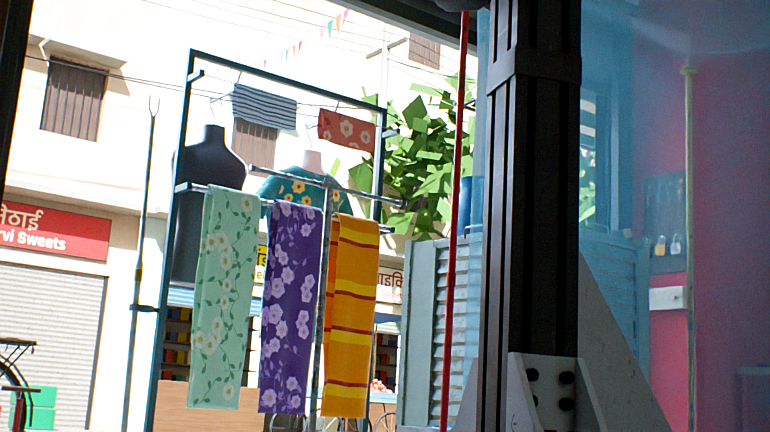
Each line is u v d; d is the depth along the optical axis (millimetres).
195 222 3340
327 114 3441
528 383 684
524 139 755
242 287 3096
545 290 732
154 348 3014
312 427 2457
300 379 3176
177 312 17185
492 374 736
